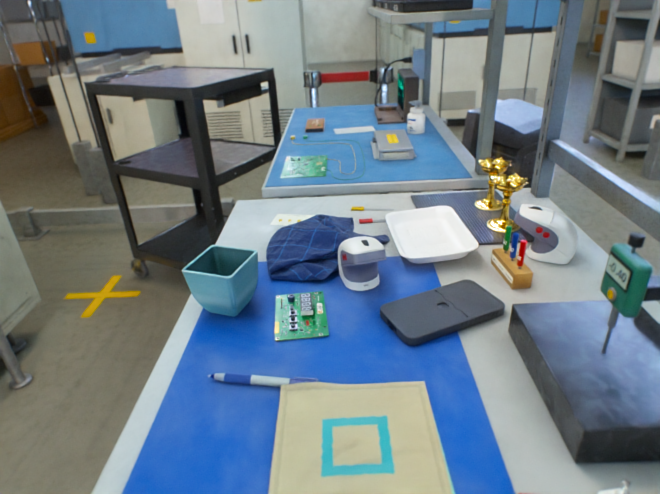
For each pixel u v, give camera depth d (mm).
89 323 2298
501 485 472
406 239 952
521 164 2717
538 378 573
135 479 499
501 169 1011
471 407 562
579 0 917
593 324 606
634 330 592
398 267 859
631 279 481
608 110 4229
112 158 2345
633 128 3929
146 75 2300
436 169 1330
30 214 3155
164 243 2595
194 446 532
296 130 1809
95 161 3555
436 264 865
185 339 707
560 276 809
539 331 599
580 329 599
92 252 2975
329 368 633
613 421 471
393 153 1413
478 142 1259
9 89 5931
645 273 472
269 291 809
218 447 529
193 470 505
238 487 484
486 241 925
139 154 2463
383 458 504
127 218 2435
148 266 2777
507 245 819
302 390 591
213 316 753
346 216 1075
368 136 1679
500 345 660
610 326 535
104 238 3149
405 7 1152
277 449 520
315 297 781
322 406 572
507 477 479
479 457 501
